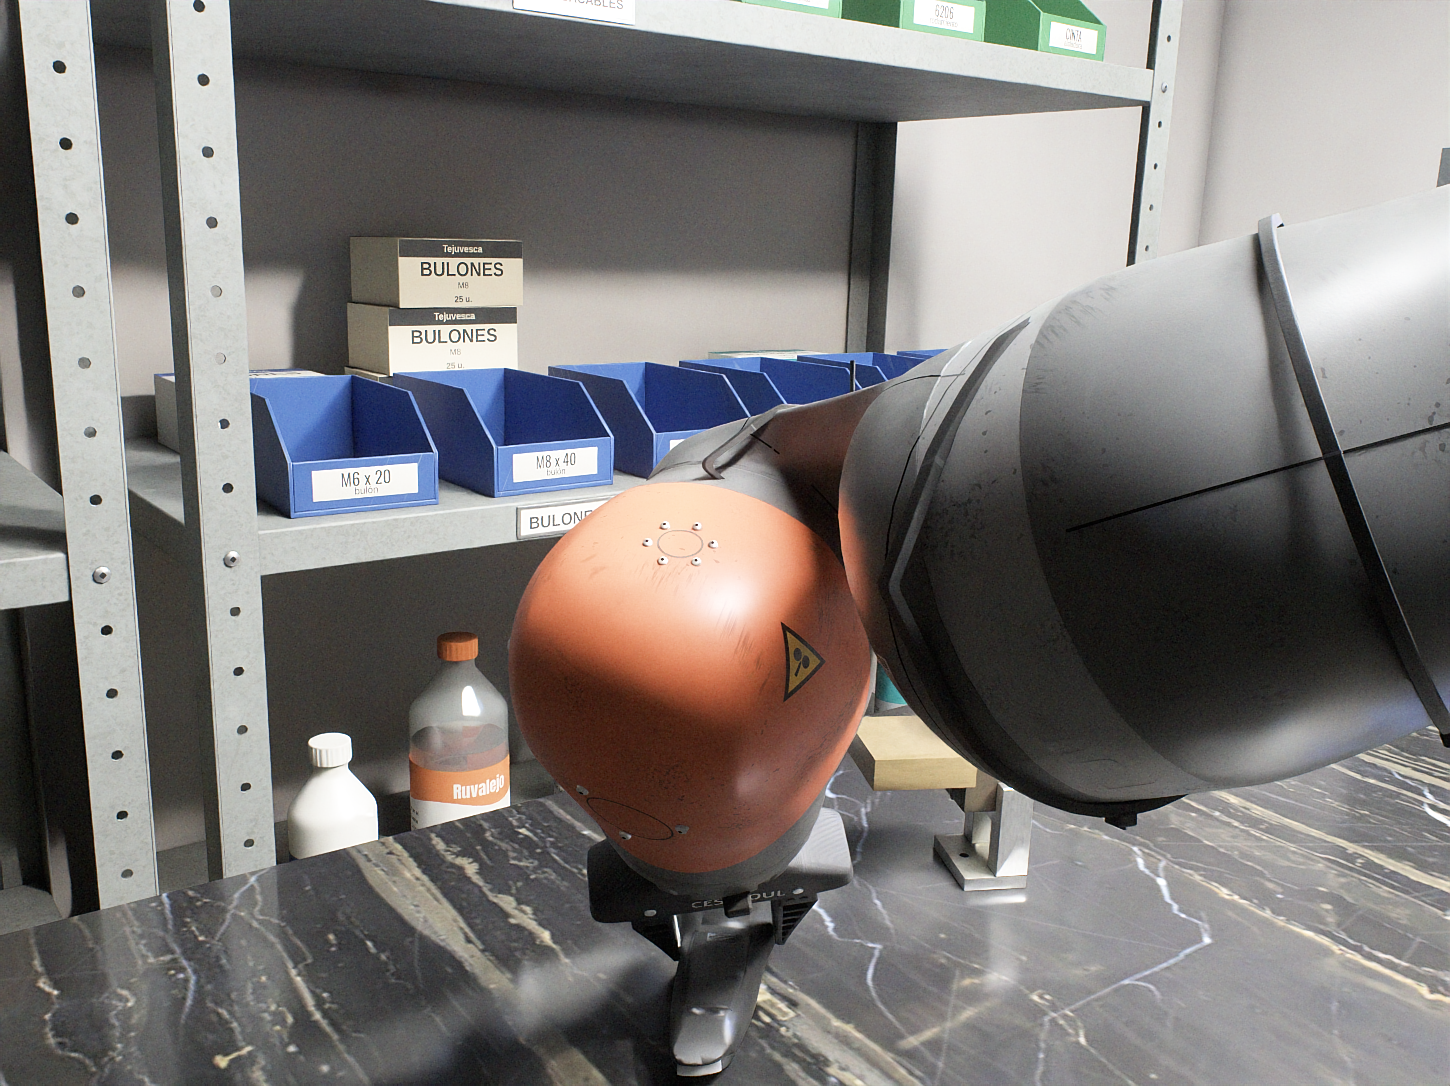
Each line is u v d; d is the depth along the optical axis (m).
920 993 0.711
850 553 0.349
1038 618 0.299
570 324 1.419
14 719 1.153
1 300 1.086
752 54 1.028
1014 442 0.303
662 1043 0.660
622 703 0.414
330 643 1.325
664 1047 0.657
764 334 1.586
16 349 1.100
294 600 1.293
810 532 0.469
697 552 0.432
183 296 0.775
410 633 1.378
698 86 1.267
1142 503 0.277
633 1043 0.659
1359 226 0.295
